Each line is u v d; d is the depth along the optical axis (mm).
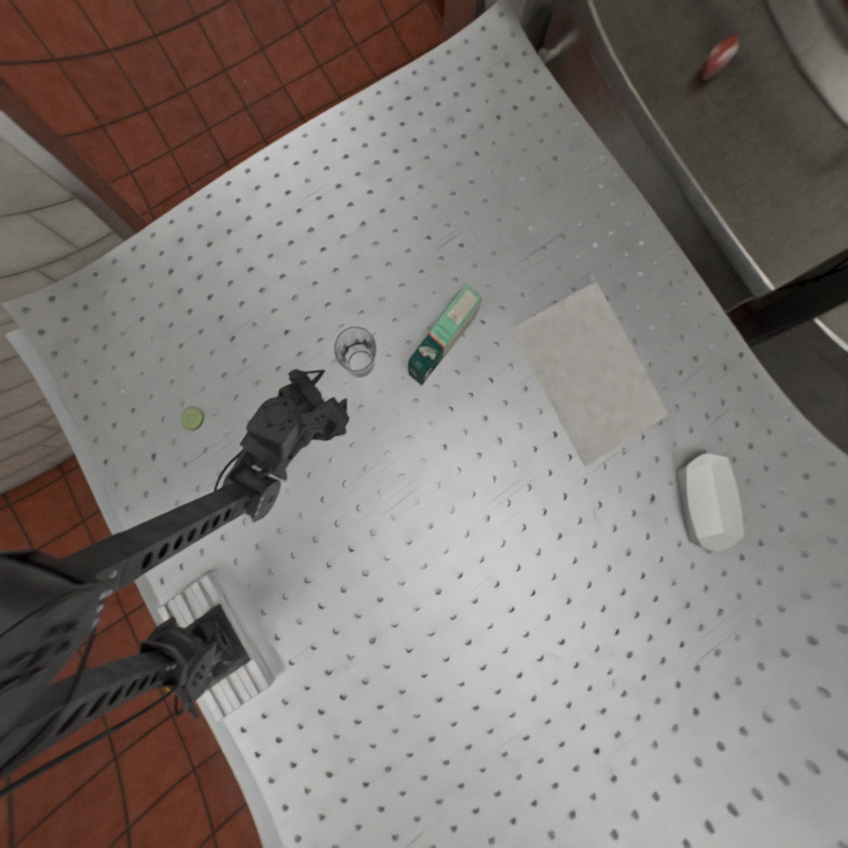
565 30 1014
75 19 1953
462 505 852
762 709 808
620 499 855
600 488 858
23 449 1516
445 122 959
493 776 788
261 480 664
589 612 828
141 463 858
